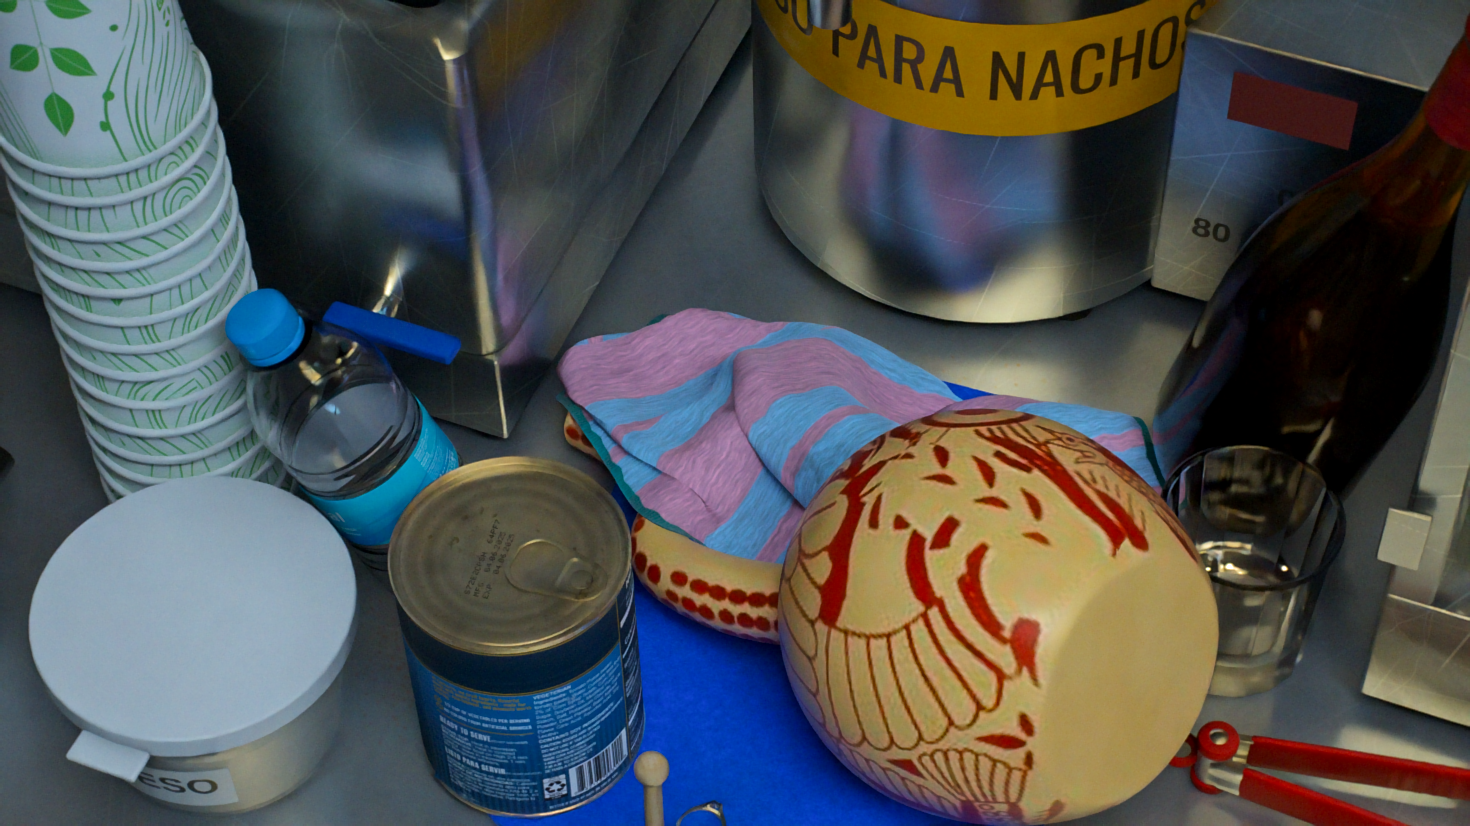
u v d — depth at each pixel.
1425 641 1.059
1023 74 1.105
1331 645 1.129
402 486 1.080
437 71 1.024
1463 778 1.063
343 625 1.047
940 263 1.194
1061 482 0.989
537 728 1.032
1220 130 1.151
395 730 1.110
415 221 1.095
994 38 1.091
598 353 1.199
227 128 1.098
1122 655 0.986
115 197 1.000
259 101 1.077
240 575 1.062
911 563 0.978
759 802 1.082
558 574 1.014
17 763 1.104
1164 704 1.011
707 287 1.257
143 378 1.074
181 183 1.017
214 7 1.046
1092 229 1.183
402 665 1.130
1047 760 0.974
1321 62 1.105
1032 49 1.095
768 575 1.073
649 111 1.241
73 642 1.044
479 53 1.031
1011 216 1.167
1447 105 0.977
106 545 1.072
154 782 1.060
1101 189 1.166
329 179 1.097
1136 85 1.126
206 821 1.085
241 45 1.056
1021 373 1.222
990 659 0.964
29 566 1.164
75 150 0.985
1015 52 1.096
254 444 1.135
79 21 0.948
